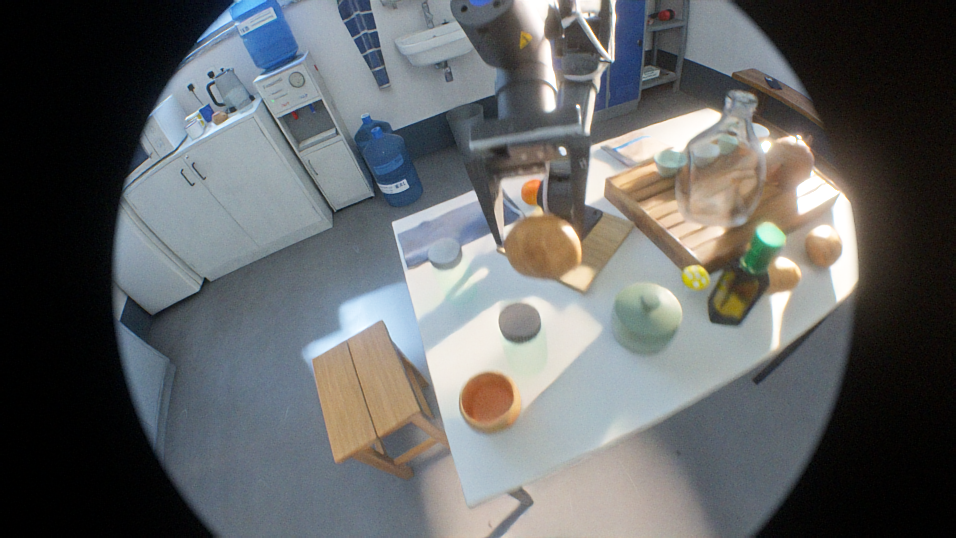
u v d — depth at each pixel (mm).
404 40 1830
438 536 973
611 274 590
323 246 2062
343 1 1666
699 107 2269
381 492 1090
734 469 911
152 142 1408
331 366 931
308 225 2084
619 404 448
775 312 476
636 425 425
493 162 311
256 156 1676
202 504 1130
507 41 245
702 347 471
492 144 288
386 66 2016
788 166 526
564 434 438
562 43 495
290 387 1438
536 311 432
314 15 1670
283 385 1452
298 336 1624
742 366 439
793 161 517
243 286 1986
